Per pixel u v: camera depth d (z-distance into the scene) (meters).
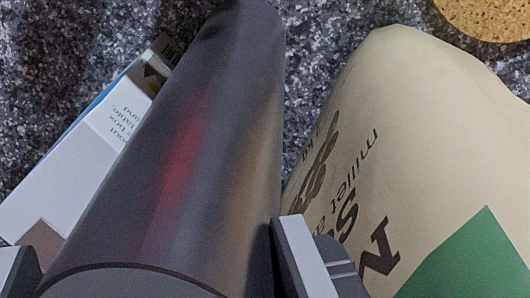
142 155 0.120
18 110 0.339
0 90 0.333
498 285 0.100
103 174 0.197
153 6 0.303
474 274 0.108
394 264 0.139
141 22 0.308
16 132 0.346
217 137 0.129
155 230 0.092
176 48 0.307
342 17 0.298
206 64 0.178
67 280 0.086
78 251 0.090
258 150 0.137
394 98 0.205
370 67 0.256
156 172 0.110
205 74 0.168
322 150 0.274
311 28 0.303
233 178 0.116
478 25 0.288
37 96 0.333
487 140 0.148
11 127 0.345
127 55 0.317
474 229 0.117
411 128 0.176
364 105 0.233
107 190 0.110
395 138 0.181
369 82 0.243
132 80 0.237
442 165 0.146
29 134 0.346
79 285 0.086
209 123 0.134
